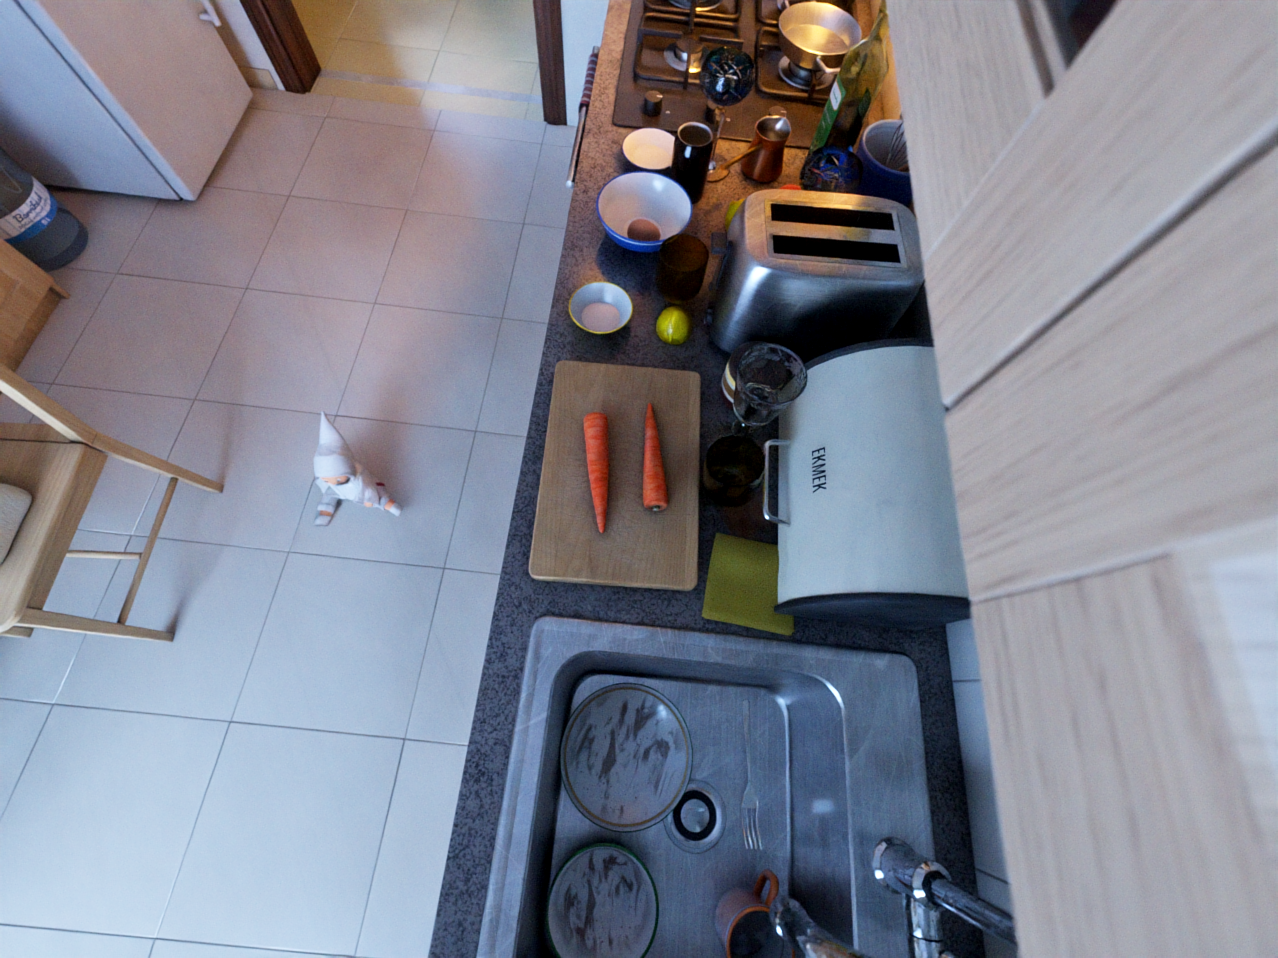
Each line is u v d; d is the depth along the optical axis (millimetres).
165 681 1453
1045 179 166
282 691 1462
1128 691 122
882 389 687
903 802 645
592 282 874
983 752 632
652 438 763
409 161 2222
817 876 688
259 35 2135
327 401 1792
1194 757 107
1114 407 133
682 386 821
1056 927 134
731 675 767
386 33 2519
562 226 2139
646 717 810
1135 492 126
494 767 636
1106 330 138
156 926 1261
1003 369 175
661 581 707
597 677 838
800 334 797
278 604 1544
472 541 1645
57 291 1844
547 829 722
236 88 2154
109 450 1275
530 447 792
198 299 1912
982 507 178
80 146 1848
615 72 1121
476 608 1572
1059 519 146
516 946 575
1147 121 133
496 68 2472
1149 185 131
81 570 1546
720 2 1224
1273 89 106
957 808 648
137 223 2022
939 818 643
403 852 1342
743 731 822
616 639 696
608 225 929
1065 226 156
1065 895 132
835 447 692
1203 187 119
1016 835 149
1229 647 105
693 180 935
